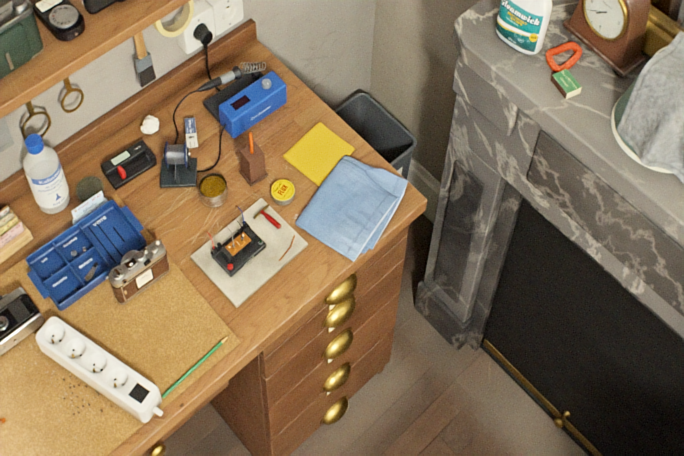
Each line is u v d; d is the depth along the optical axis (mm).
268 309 1774
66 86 1785
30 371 1680
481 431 2479
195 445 2433
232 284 1794
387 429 2475
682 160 1608
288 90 2097
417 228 2849
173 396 1662
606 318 2068
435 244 2415
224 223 1885
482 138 2005
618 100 1728
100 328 1735
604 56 1785
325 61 2510
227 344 1725
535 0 1706
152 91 2019
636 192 1637
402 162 2580
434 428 2480
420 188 2814
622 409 2217
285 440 2244
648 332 1973
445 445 2453
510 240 2210
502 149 1967
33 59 1548
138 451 1621
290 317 1768
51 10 1586
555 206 1921
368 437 2460
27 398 1650
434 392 2540
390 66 2628
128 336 1727
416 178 2802
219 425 2466
